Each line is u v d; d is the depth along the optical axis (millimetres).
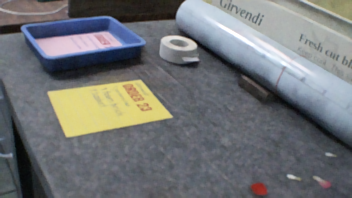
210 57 650
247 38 572
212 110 492
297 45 618
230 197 353
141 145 400
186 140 423
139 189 342
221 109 498
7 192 1259
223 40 602
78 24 624
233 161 403
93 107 446
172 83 539
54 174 337
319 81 476
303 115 524
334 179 403
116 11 879
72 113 427
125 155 381
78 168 351
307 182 391
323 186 387
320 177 403
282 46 542
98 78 513
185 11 678
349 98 443
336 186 393
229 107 507
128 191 337
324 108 463
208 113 483
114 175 352
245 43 570
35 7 843
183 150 406
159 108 471
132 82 518
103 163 364
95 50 524
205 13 647
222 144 428
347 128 438
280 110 525
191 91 528
